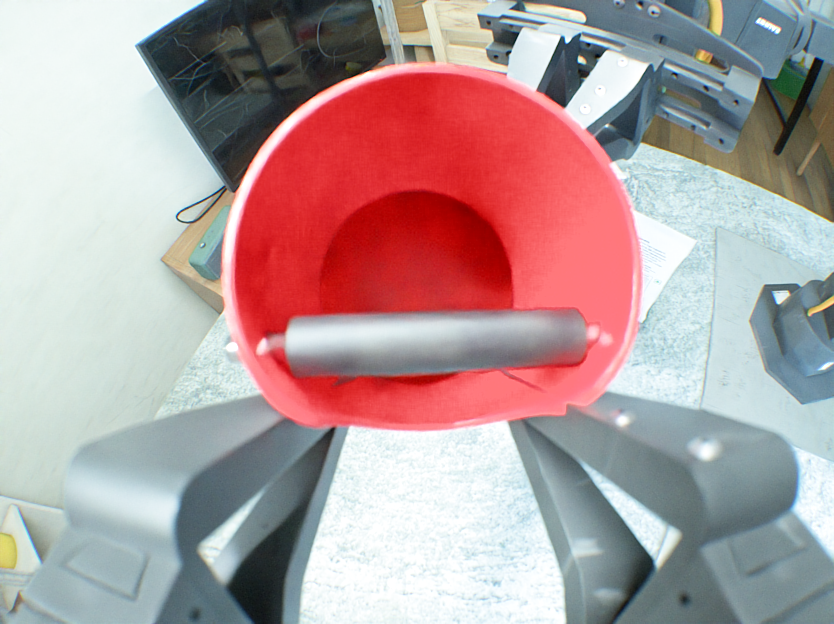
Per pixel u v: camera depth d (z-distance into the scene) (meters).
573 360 0.067
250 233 0.061
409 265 0.165
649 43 0.131
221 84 0.664
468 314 0.067
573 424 0.063
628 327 0.059
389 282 0.165
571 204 0.075
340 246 0.163
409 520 0.411
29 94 0.410
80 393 0.741
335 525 0.420
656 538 0.339
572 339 0.065
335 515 0.426
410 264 0.165
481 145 0.082
